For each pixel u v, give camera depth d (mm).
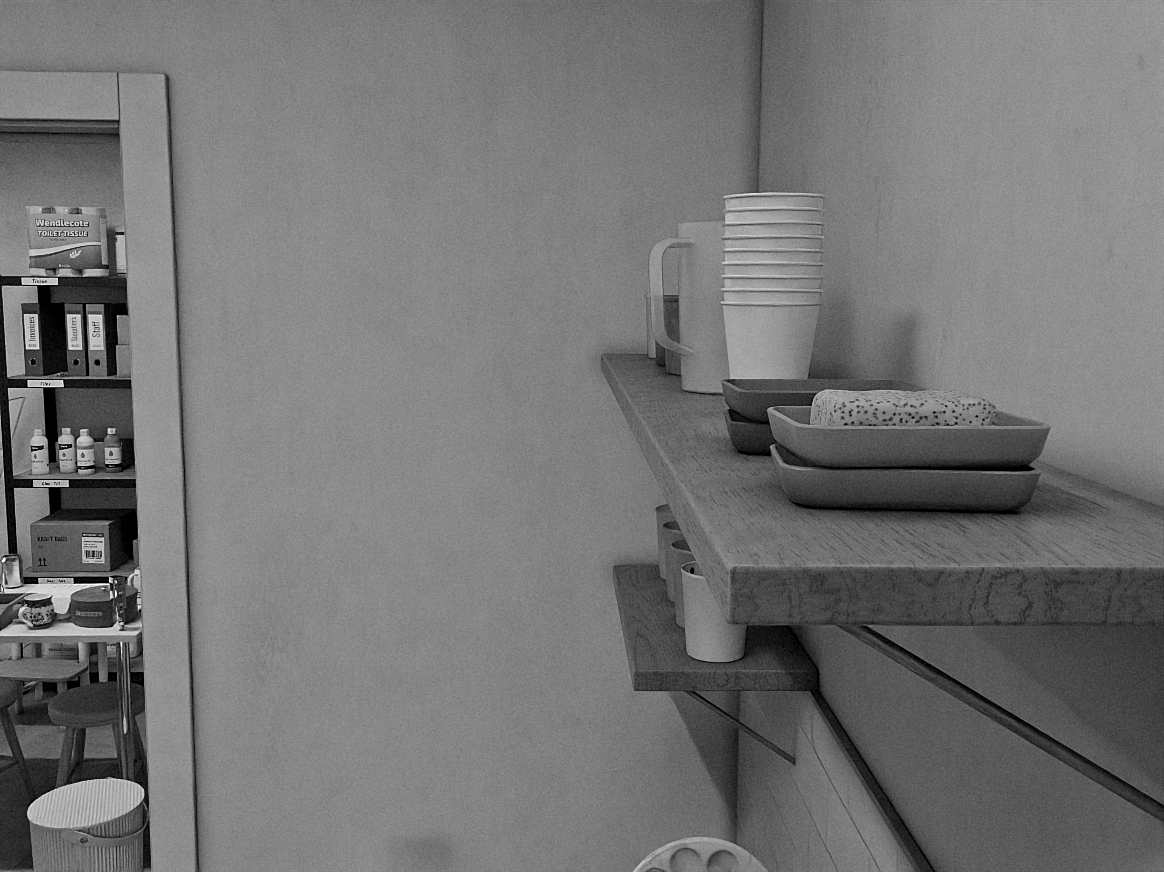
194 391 1621
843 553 430
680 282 1616
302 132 1578
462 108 1579
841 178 1126
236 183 1585
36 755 4411
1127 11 565
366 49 1566
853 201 1080
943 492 503
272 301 1607
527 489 1649
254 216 1591
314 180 1587
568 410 1636
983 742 749
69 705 3729
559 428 1639
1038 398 665
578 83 1578
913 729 895
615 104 1583
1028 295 679
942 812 828
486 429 1637
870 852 985
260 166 1583
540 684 1687
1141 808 500
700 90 1583
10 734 3934
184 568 1639
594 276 1612
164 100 1556
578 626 1677
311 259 1601
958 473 499
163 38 1559
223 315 1608
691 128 1589
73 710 3691
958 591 416
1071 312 623
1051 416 647
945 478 500
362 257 1602
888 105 968
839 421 510
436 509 1650
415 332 1617
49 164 5204
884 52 981
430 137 1583
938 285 839
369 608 1667
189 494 1639
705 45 1575
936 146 845
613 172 1594
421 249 1602
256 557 1653
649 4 1567
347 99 1574
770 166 1502
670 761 1707
